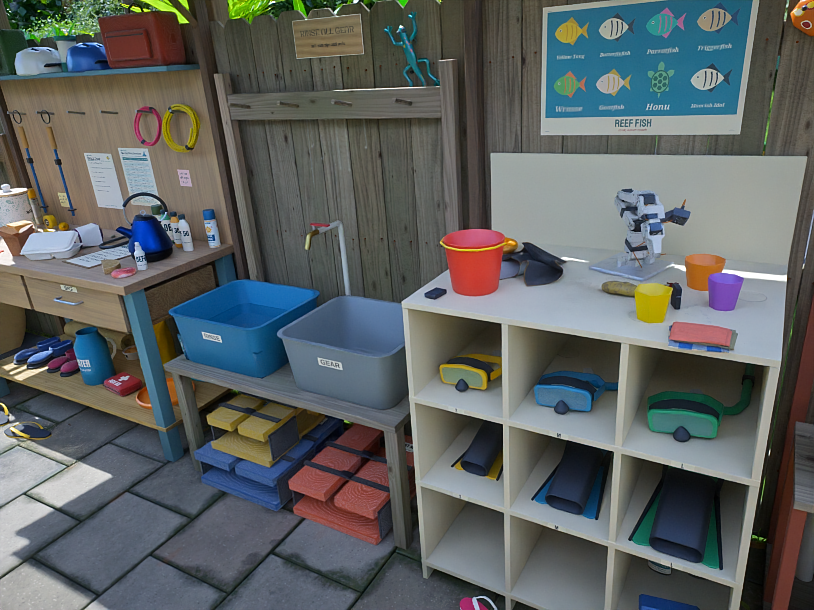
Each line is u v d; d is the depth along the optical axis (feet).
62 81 10.038
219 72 8.501
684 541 5.073
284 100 7.850
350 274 8.634
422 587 6.702
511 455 5.663
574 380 5.491
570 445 6.182
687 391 5.706
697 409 4.976
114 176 10.248
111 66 8.669
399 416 6.653
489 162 7.000
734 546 5.257
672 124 5.923
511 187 6.864
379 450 8.879
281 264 9.240
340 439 8.503
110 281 8.152
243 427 7.958
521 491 6.051
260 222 9.143
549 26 6.158
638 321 4.858
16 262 9.277
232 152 8.596
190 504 8.226
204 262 9.013
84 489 8.690
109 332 11.511
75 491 8.664
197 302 8.388
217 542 7.542
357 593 6.685
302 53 7.706
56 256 9.268
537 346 5.905
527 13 6.228
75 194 10.984
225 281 9.553
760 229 5.794
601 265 6.004
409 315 5.626
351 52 7.360
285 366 7.925
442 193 7.438
